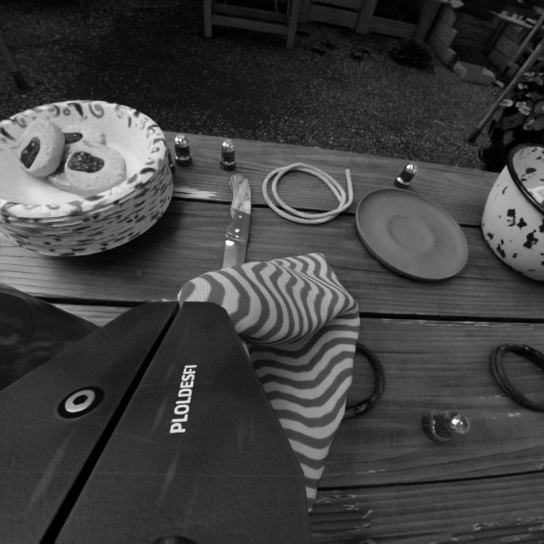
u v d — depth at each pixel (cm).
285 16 256.6
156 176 24.9
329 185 38.6
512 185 30.6
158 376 6.3
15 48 190.3
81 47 202.6
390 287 31.0
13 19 217.6
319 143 170.2
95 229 23.0
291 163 40.8
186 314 8.8
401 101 221.6
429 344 27.8
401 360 26.5
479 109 236.8
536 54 149.9
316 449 20.2
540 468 22.7
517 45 285.8
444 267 33.3
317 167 41.2
